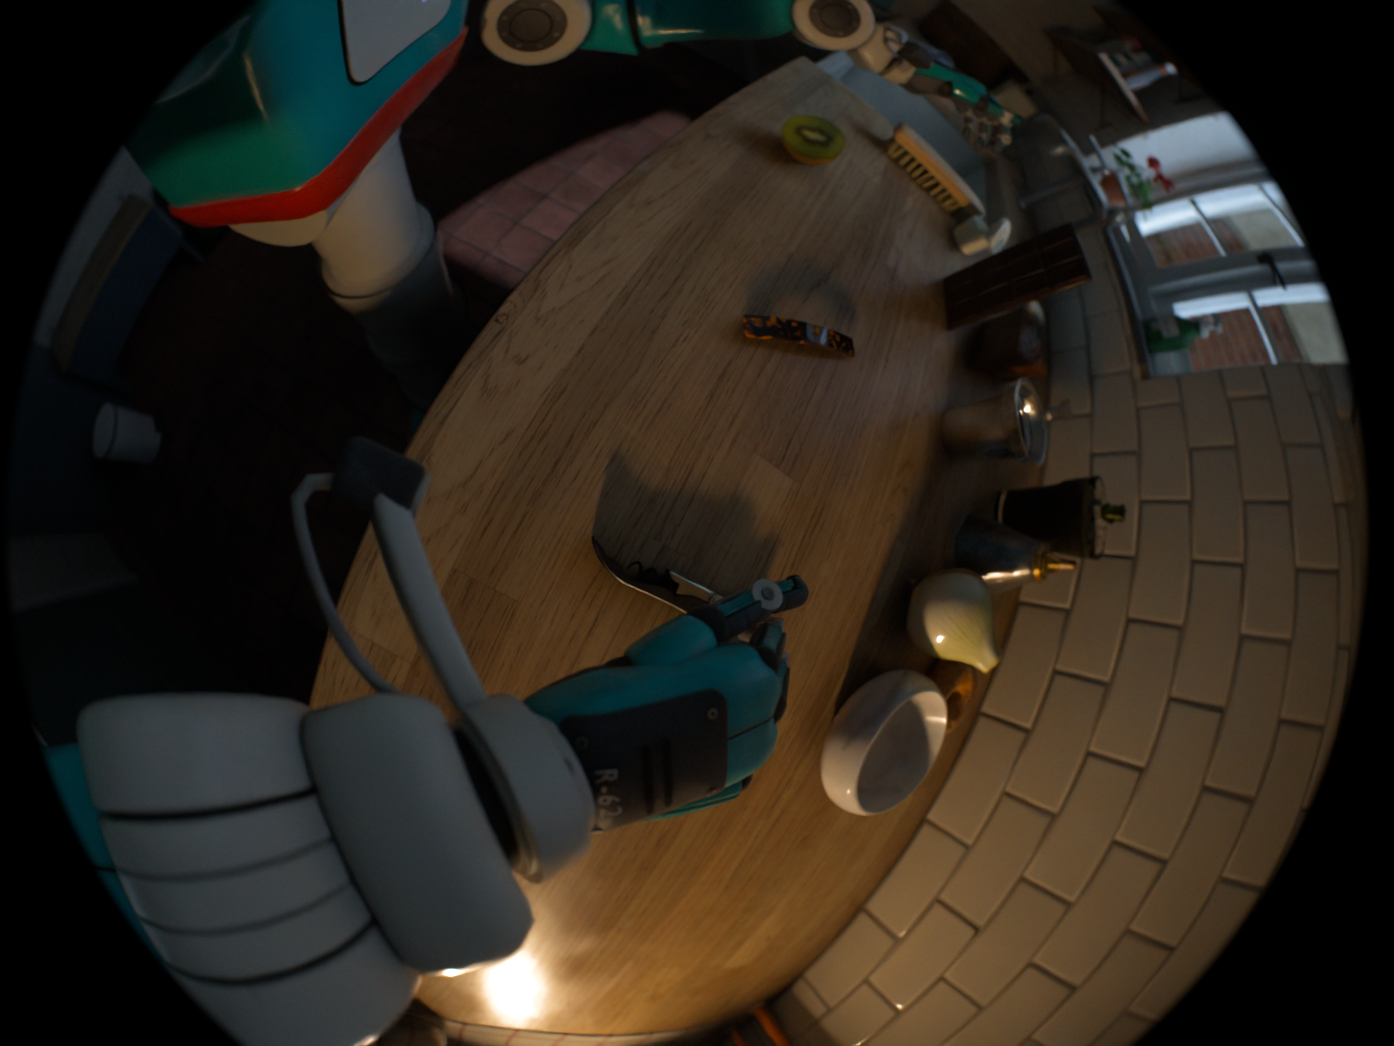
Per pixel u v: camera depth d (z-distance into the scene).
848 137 0.293
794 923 0.294
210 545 0.647
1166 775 0.137
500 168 0.925
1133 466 0.295
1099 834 0.169
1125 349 0.323
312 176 0.075
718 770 0.088
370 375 0.854
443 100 0.785
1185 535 0.209
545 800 0.058
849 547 0.282
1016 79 0.482
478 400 0.190
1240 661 0.104
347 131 0.073
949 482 0.330
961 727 0.367
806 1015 0.253
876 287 0.294
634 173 0.213
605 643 0.219
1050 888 0.176
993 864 0.249
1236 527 0.142
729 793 0.099
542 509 0.205
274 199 0.070
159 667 0.397
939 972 0.197
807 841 0.286
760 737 0.097
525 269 0.997
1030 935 0.154
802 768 0.276
